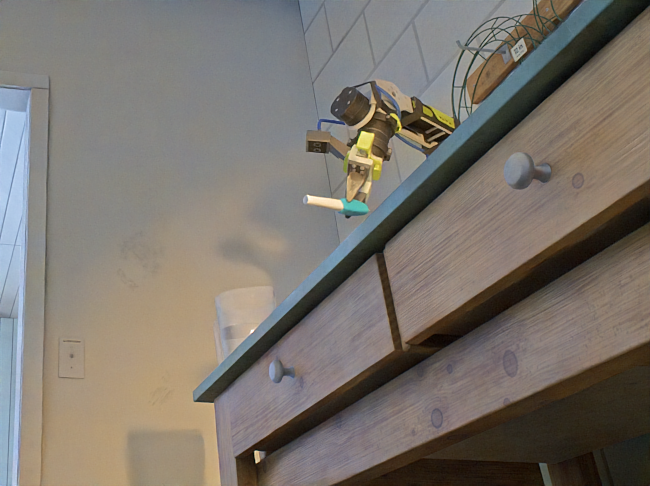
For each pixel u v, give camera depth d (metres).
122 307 2.537
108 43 3.034
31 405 2.332
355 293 1.101
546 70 0.751
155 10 3.149
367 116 1.552
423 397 1.006
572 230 0.733
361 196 1.555
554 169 0.760
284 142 2.939
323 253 2.742
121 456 2.318
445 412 0.960
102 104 2.897
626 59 0.689
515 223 0.805
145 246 2.651
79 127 2.835
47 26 3.029
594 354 0.752
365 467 1.123
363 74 2.712
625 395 1.193
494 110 0.809
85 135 2.823
